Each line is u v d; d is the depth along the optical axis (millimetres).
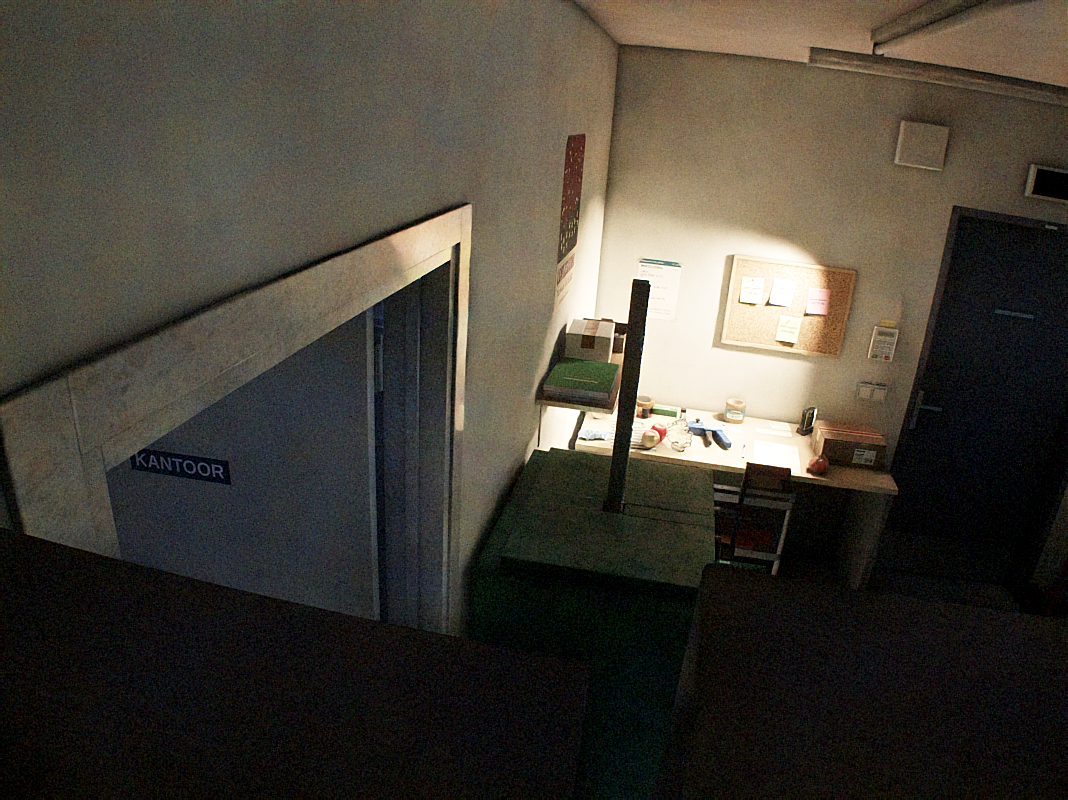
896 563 4097
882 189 3286
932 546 4014
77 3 419
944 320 3577
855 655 202
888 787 157
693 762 165
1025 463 3733
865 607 223
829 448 3303
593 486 2076
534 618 1717
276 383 1378
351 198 878
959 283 3498
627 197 3553
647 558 1757
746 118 3309
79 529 485
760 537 3593
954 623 216
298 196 753
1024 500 3805
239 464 1454
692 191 3479
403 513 1503
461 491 1613
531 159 1830
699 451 3376
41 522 448
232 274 658
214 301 637
